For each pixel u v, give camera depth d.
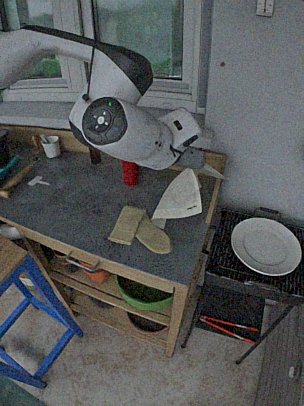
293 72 0.575
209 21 0.609
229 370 1.056
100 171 0.936
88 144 0.386
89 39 0.337
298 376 0.611
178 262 0.606
